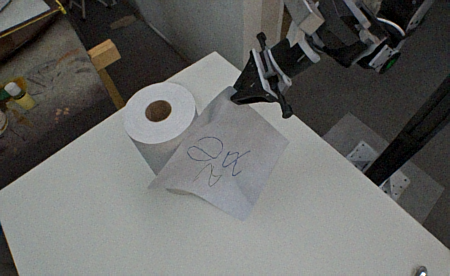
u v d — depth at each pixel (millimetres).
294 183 616
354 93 1695
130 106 445
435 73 1807
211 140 510
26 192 600
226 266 523
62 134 740
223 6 1114
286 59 370
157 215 578
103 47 855
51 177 622
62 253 529
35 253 527
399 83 1748
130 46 1948
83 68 774
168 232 559
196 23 1410
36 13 874
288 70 379
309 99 1667
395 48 483
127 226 564
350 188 608
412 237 544
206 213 581
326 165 639
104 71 880
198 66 812
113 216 575
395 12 426
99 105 771
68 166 638
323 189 608
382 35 411
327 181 618
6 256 1173
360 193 601
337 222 567
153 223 568
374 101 1662
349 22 331
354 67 1820
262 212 582
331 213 578
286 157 651
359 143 947
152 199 597
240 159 592
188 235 556
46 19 853
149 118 459
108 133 689
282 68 378
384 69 505
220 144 535
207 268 521
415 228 554
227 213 581
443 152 1465
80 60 796
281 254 535
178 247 543
